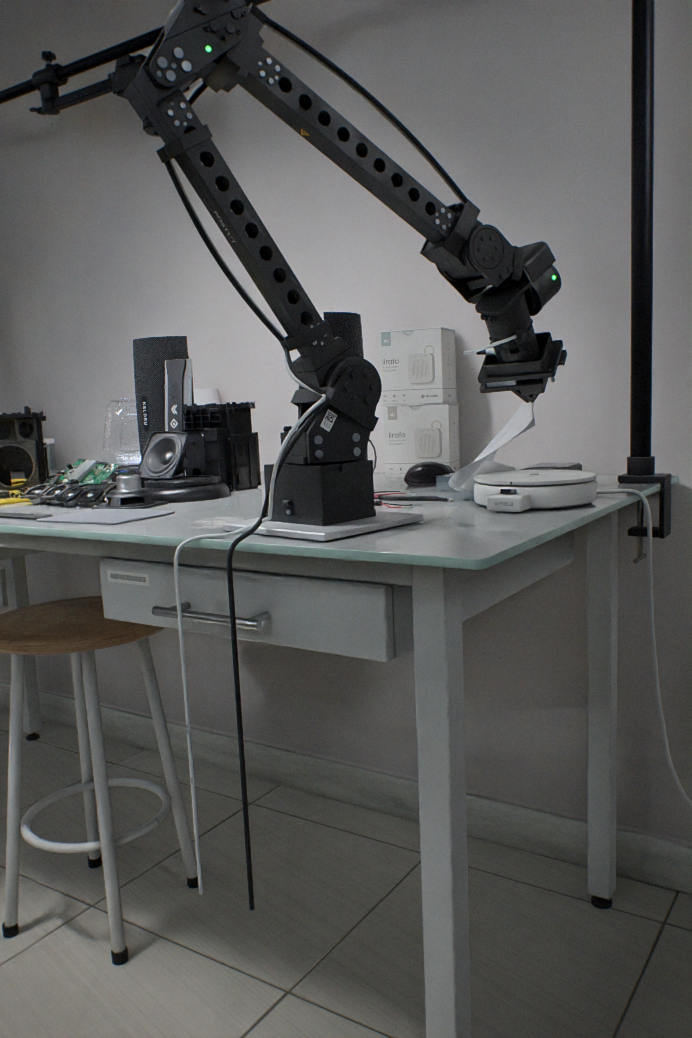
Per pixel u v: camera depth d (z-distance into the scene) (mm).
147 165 1947
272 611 986
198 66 811
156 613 1032
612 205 1397
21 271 2248
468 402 1593
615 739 1426
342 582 930
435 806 902
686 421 1384
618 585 1486
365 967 1333
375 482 1496
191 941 1417
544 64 1424
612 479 1373
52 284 2188
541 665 1590
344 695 1859
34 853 1724
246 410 1447
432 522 978
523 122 1458
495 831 1684
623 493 1178
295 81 888
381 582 908
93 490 1306
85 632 1327
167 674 2165
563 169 1432
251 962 1356
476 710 1681
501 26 1454
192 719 2138
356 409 932
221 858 1676
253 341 1853
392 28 1565
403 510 1096
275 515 968
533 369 1099
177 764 2132
